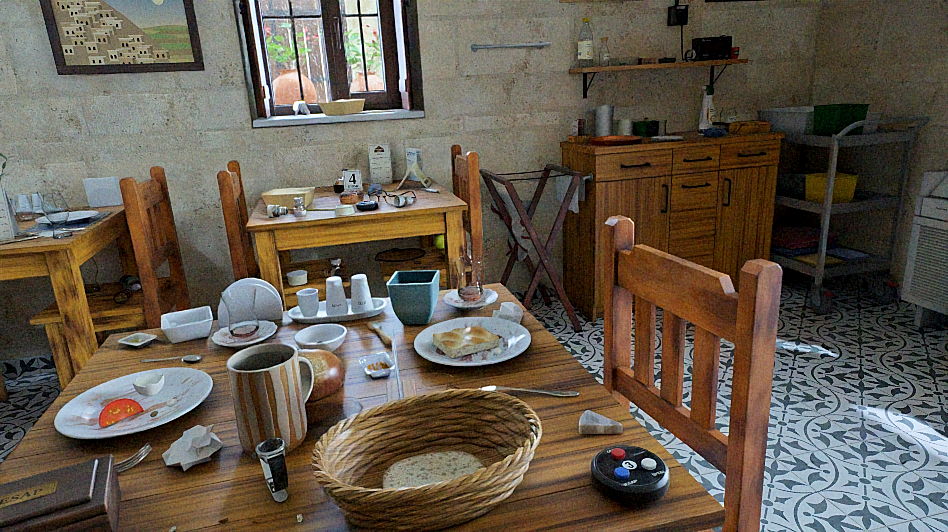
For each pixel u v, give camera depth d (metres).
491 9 2.934
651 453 0.689
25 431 2.353
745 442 0.919
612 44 3.130
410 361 1.008
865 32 3.128
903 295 2.855
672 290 1.040
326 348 1.030
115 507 0.663
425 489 0.576
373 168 2.888
